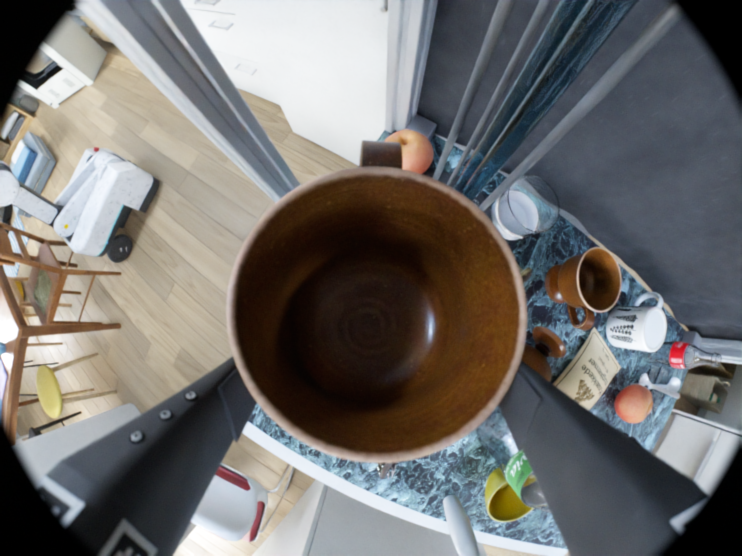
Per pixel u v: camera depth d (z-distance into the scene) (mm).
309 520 712
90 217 976
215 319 1293
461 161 285
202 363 1269
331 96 810
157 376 1261
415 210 106
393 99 361
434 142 451
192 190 1371
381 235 126
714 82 99
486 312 97
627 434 373
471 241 100
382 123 816
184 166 1390
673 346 326
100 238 1057
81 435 764
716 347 323
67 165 1442
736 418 824
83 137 1466
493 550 1116
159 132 1427
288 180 177
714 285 261
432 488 388
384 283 146
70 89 1455
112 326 1216
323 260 133
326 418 78
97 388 1247
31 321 1300
